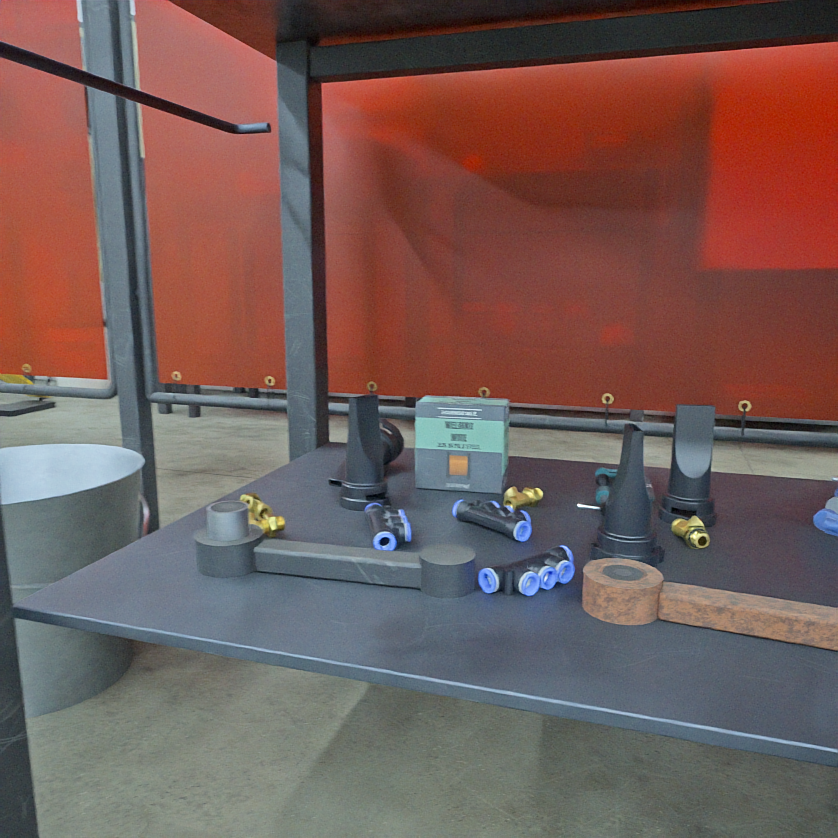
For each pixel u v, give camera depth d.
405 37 1.006
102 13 1.271
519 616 0.577
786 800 0.760
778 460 2.156
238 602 0.599
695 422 0.781
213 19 0.937
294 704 0.926
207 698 0.939
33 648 0.874
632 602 0.559
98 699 0.936
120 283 1.364
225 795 0.764
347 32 0.986
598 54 0.918
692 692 0.473
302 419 1.129
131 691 0.954
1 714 0.593
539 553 0.707
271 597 0.609
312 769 0.805
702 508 0.779
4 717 0.596
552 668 0.501
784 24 0.846
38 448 1.080
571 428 1.172
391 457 1.001
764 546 0.728
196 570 0.664
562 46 0.922
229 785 0.779
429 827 0.721
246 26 0.963
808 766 0.813
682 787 0.779
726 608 0.547
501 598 0.609
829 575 0.658
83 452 1.085
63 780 0.786
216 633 0.548
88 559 0.891
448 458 0.901
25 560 0.842
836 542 0.739
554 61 0.949
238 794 0.766
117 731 0.870
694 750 0.840
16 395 3.244
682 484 0.784
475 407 0.882
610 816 0.737
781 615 0.533
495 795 0.766
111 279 1.368
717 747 0.845
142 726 0.880
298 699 0.937
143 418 1.424
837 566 0.678
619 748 0.843
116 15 1.287
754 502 0.868
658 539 0.746
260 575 0.653
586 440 2.407
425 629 0.555
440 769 0.806
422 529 0.772
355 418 0.820
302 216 1.066
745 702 0.462
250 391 3.164
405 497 0.883
